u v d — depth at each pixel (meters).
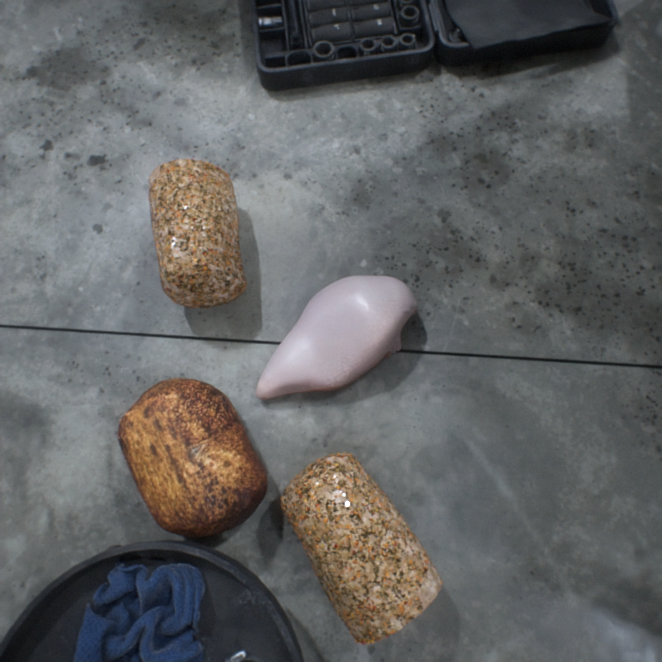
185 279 0.663
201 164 0.715
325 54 0.886
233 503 0.592
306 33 0.927
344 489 0.568
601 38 0.874
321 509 0.556
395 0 0.911
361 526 0.550
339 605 0.549
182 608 0.548
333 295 0.710
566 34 0.855
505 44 0.859
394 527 0.572
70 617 0.571
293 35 0.877
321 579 0.561
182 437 0.600
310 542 0.562
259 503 0.639
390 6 0.906
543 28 0.847
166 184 0.695
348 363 0.680
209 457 0.601
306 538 0.569
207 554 0.554
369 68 0.871
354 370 0.684
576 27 0.839
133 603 0.565
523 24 0.863
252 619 0.563
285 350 0.705
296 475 0.628
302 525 0.570
